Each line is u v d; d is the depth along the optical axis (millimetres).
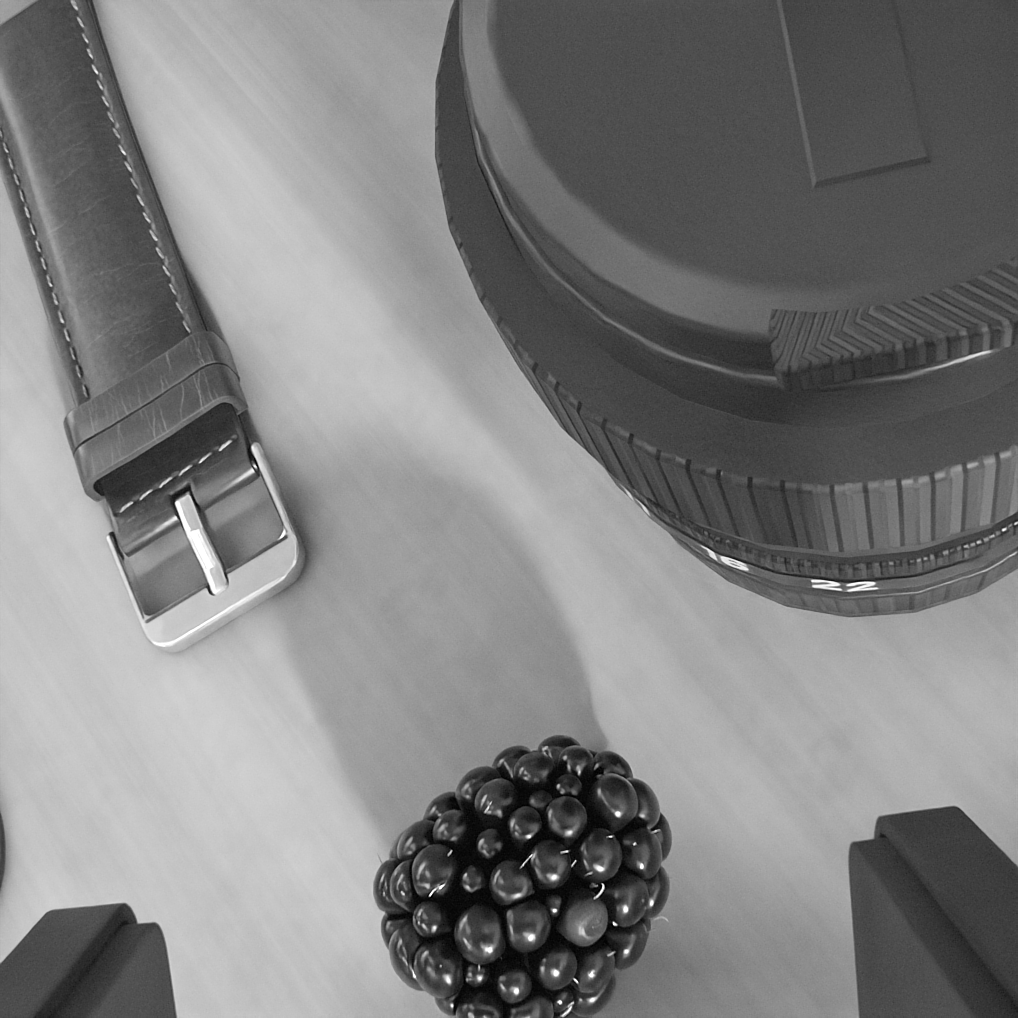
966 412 110
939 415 110
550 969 135
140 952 96
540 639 165
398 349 179
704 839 155
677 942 153
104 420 177
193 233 190
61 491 185
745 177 105
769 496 114
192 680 174
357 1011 159
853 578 137
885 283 100
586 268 108
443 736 165
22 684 179
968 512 117
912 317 100
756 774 155
